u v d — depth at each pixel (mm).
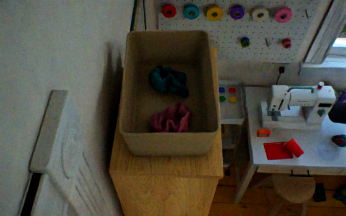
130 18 1279
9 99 376
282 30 1908
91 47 722
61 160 474
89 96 719
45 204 446
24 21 406
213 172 821
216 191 2677
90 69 720
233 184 2710
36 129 452
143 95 953
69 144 503
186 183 871
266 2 1759
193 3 1784
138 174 828
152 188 909
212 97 818
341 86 2319
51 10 490
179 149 806
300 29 1897
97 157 812
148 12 1872
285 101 1930
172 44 958
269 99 1978
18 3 390
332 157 1997
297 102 1933
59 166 469
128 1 1215
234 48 2039
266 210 2587
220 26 1904
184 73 958
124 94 804
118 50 1047
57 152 459
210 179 844
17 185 402
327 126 2128
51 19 491
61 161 474
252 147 2042
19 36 395
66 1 554
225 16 1845
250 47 2026
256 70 2223
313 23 1885
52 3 493
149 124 897
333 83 2297
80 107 654
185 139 758
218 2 1772
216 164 833
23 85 409
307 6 1768
